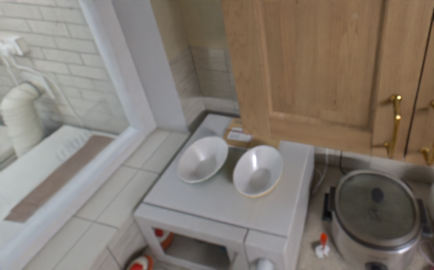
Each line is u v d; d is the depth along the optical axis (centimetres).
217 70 95.0
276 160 75.0
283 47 45.1
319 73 45.9
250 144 83.5
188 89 93.8
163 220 64.0
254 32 44.8
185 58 90.9
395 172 98.6
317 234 81.5
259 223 63.3
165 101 91.0
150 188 79.0
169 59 83.2
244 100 52.3
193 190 70.6
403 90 43.7
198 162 77.3
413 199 76.8
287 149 82.6
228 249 62.7
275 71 48.3
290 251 64.2
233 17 44.4
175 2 84.1
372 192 74.3
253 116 53.7
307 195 85.4
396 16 38.5
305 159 79.3
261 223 63.3
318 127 51.3
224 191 70.4
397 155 50.2
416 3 37.1
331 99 47.8
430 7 36.9
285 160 79.0
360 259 69.9
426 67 41.0
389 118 46.8
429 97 43.2
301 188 73.2
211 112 105.5
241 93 51.6
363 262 70.0
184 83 91.4
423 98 43.5
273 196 69.2
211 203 67.5
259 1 42.7
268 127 54.2
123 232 70.4
